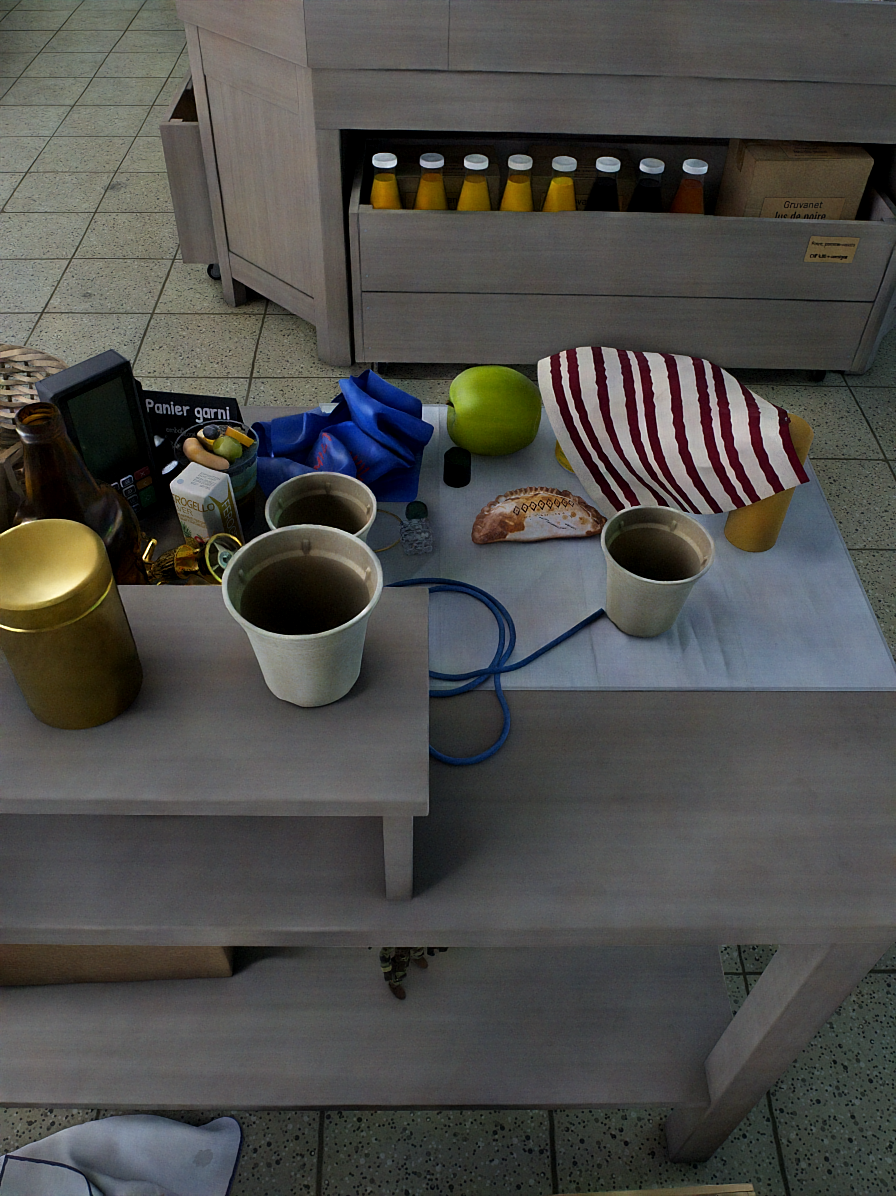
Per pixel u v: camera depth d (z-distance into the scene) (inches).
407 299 87.62
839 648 33.35
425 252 84.37
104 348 98.65
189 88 101.10
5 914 26.16
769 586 35.32
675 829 28.45
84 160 129.90
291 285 95.18
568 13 73.89
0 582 21.11
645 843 28.12
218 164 93.27
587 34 74.99
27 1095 41.82
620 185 88.27
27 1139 49.03
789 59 76.33
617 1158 49.16
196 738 23.62
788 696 31.91
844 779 29.74
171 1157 48.15
